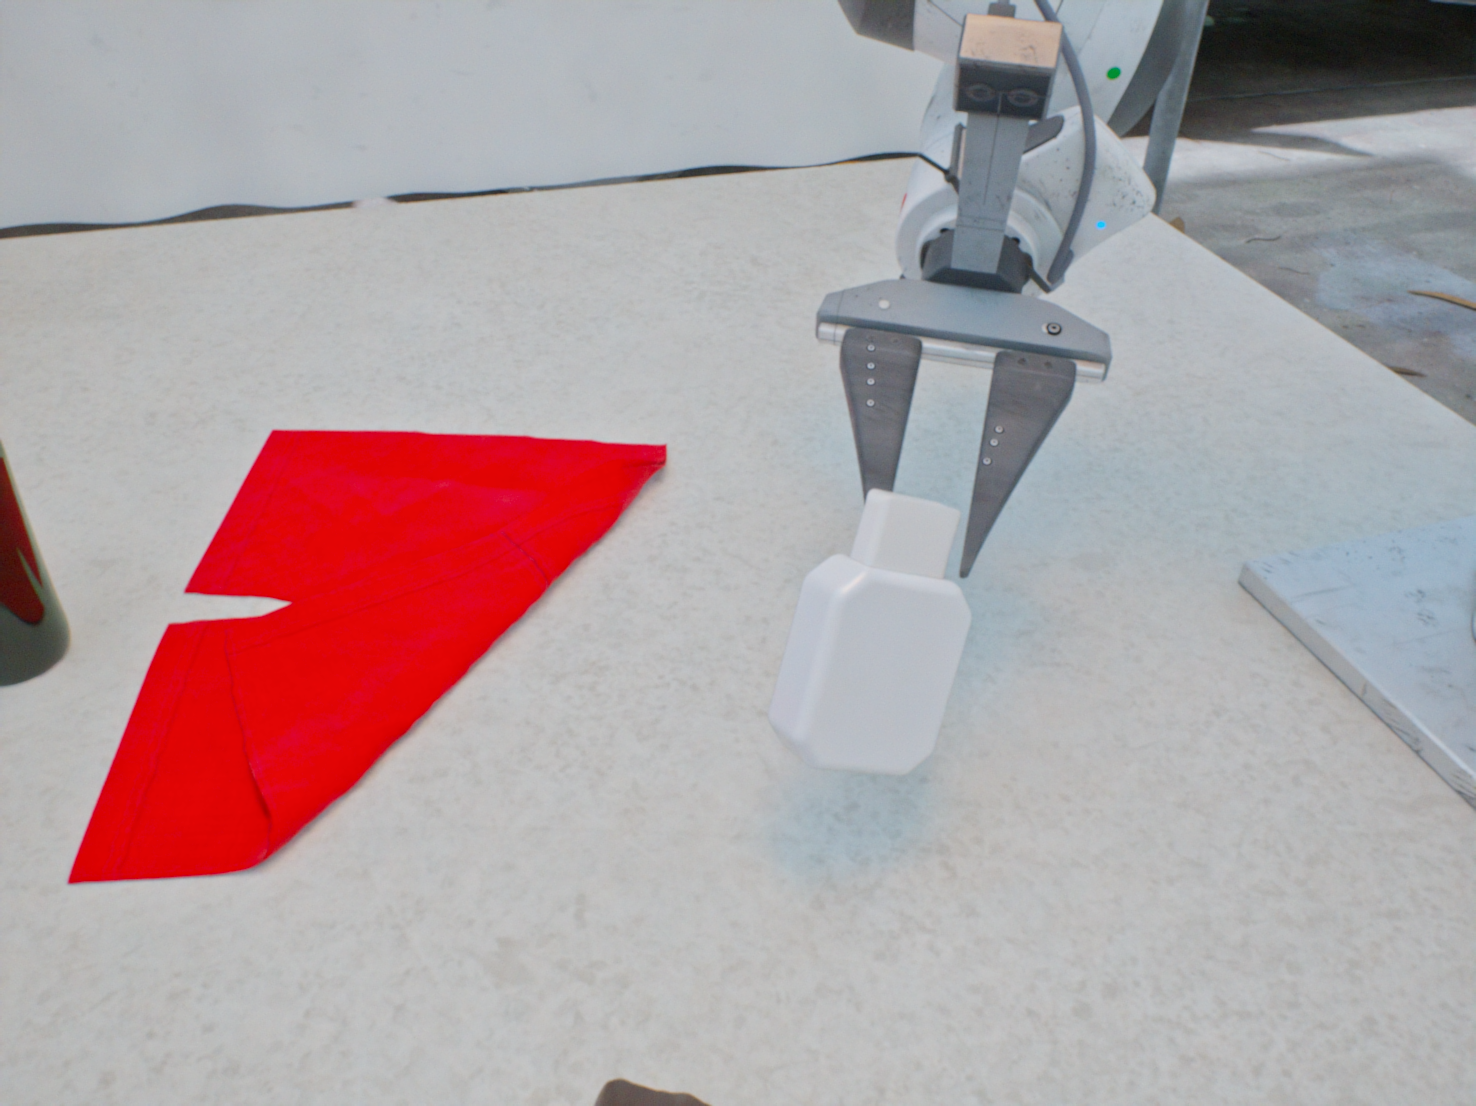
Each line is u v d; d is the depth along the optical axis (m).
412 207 1.239
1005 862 0.609
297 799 0.605
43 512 0.815
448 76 1.207
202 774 0.636
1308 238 3.111
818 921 0.579
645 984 0.549
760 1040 0.530
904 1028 0.536
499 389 0.959
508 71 1.223
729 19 1.271
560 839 0.612
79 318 1.031
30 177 1.157
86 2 1.083
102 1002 0.535
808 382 0.982
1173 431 0.939
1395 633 0.730
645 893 0.588
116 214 1.183
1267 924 0.585
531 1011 0.537
